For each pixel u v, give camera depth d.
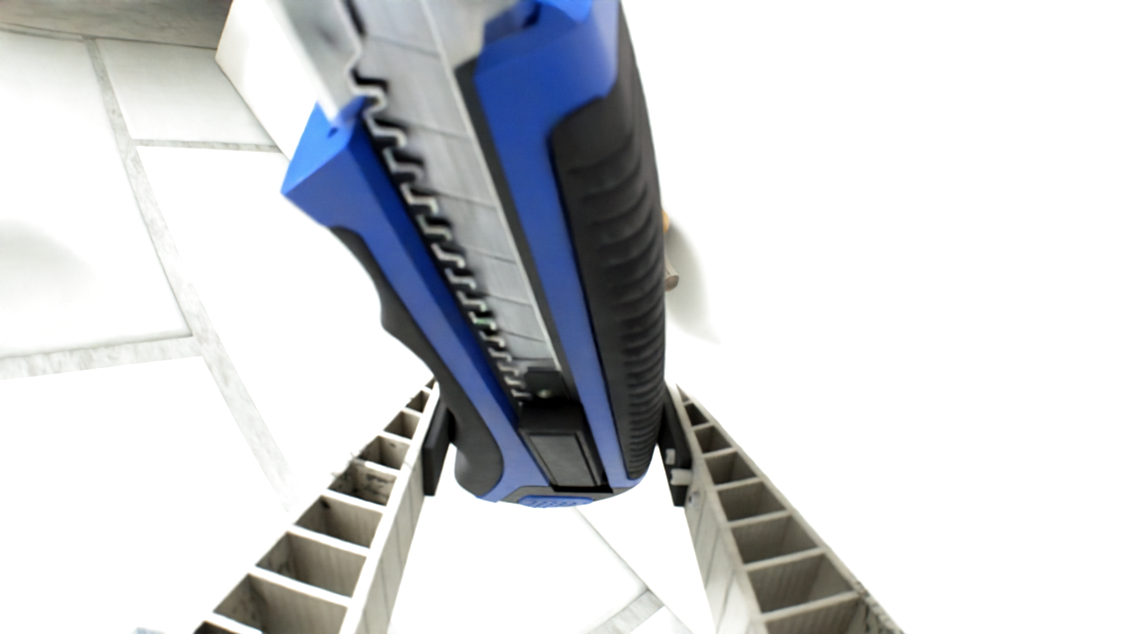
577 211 0.060
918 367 0.208
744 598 0.075
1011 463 0.188
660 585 0.282
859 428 0.223
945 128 0.195
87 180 0.322
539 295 0.079
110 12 0.525
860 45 0.209
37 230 0.270
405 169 0.061
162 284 0.294
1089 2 0.158
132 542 0.188
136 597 0.174
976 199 0.191
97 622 0.159
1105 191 0.162
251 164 0.431
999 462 0.191
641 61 0.266
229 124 0.462
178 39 0.546
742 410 0.252
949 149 0.195
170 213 0.342
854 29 0.210
